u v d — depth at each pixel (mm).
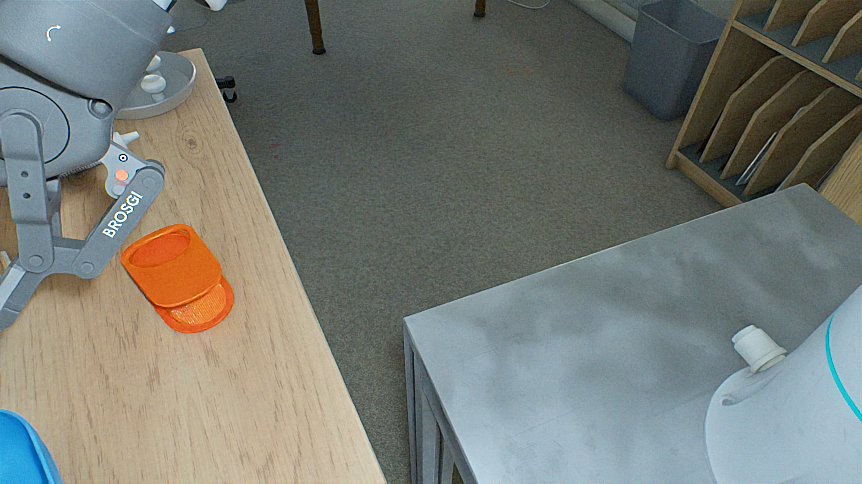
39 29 191
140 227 434
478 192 1666
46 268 238
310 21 2092
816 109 1373
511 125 1898
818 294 455
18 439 300
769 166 1480
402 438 1152
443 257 1490
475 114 1939
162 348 361
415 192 1663
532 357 412
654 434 373
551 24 2399
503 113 1945
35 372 348
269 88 2036
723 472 346
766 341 375
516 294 451
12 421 288
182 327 369
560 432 373
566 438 370
